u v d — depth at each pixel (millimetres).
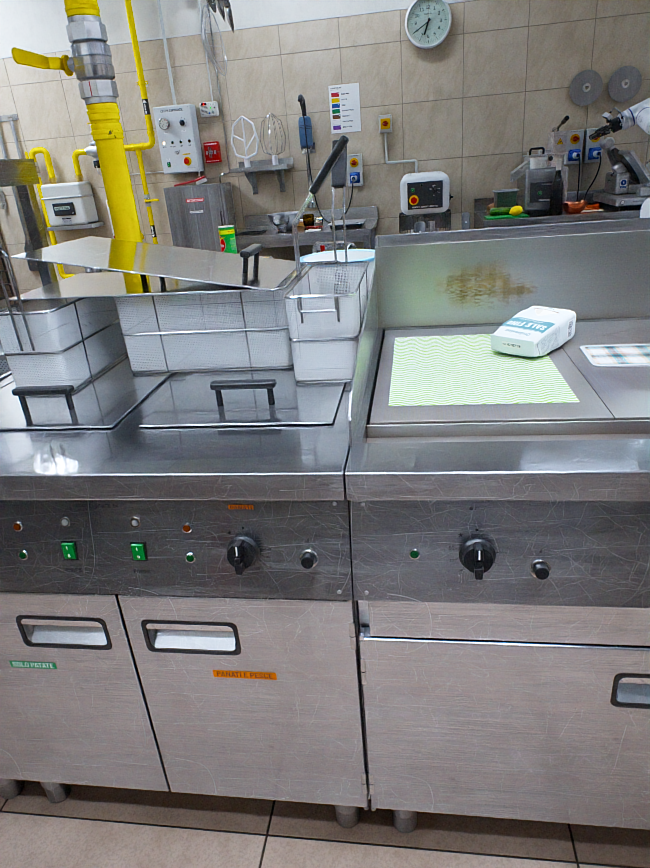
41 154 4665
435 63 4072
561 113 4095
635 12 3816
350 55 4119
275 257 4753
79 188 4541
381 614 956
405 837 1266
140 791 1408
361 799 1144
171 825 1331
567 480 802
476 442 898
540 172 3804
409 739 1061
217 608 994
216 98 4339
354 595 934
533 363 1209
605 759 1018
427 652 973
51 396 1229
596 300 1444
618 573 864
